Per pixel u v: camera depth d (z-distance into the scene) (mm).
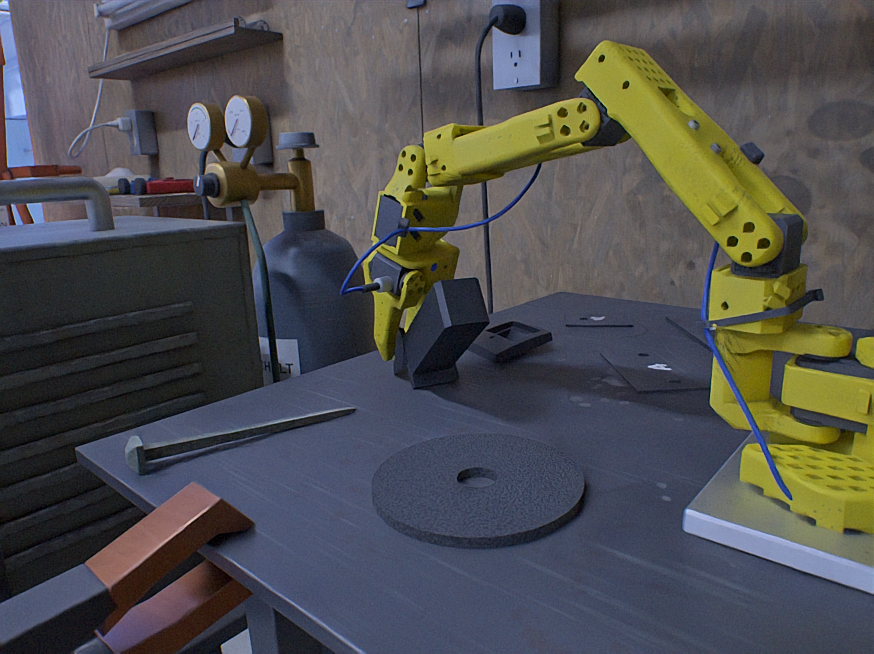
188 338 592
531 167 857
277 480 353
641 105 317
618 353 557
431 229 427
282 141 805
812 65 620
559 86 804
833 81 611
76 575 263
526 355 569
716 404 328
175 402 591
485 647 226
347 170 1098
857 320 642
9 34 3229
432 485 331
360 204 1095
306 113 1138
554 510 304
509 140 370
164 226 612
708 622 234
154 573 270
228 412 455
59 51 1804
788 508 286
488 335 585
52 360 509
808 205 649
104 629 257
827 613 236
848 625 229
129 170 1525
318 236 823
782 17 628
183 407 598
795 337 304
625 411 436
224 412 455
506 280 925
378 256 471
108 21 1494
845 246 635
